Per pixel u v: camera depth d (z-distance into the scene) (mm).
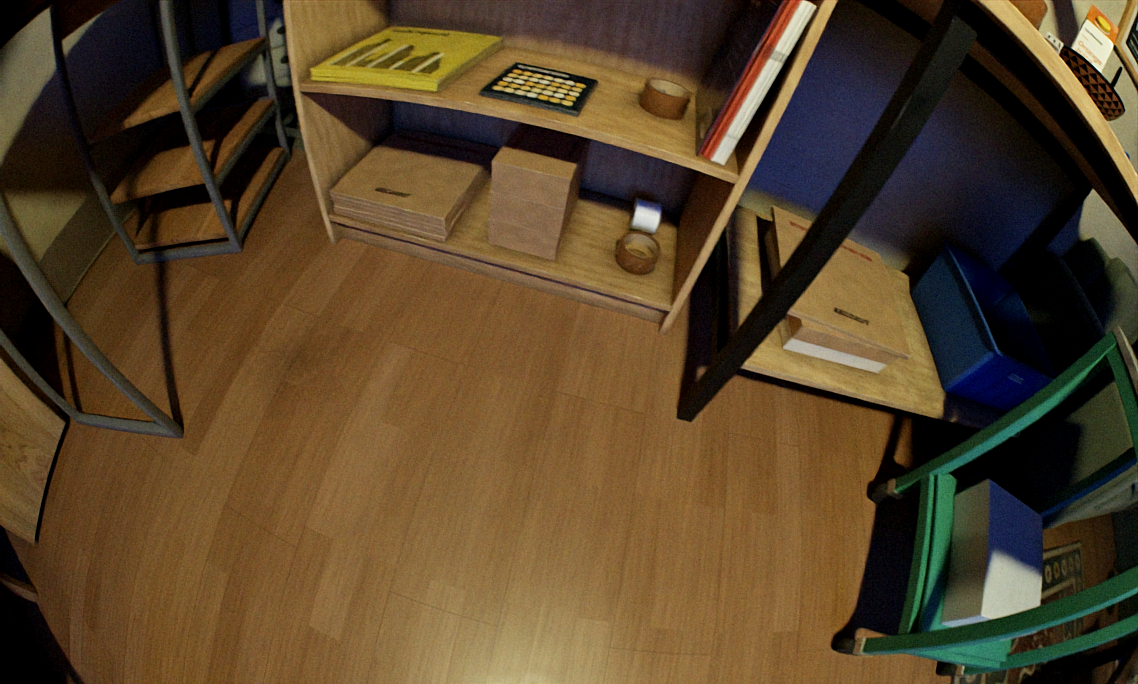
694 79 853
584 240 1007
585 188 1140
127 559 316
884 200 1006
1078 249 829
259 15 672
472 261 964
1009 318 931
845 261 867
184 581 376
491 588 597
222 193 865
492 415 794
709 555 715
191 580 387
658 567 684
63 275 459
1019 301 899
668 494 777
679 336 1026
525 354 895
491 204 840
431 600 555
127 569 303
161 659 235
